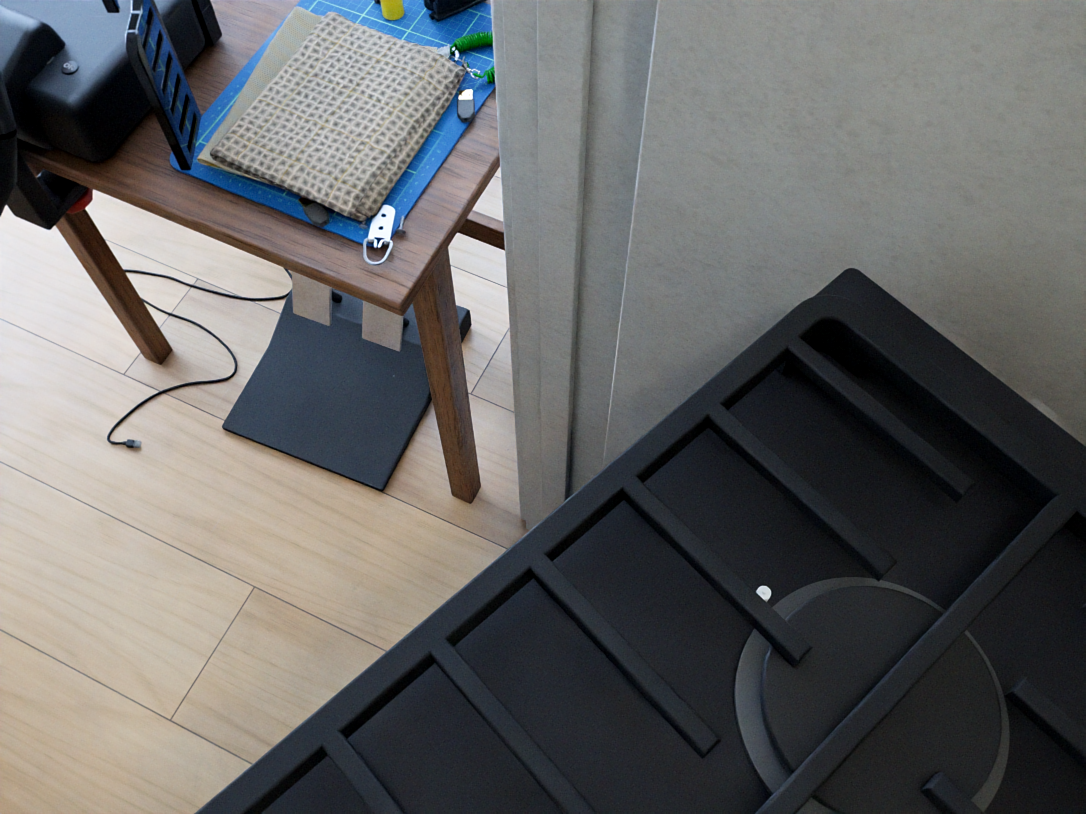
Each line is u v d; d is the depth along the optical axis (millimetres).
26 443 1453
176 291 1576
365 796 382
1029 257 543
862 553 427
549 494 1217
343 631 1323
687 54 533
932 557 457
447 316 1008
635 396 860
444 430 1225
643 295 732
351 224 854
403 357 1467
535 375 1004
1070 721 394
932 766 397
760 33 502
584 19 587
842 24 478
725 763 416
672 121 578
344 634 1321
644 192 639
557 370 951
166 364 1514
